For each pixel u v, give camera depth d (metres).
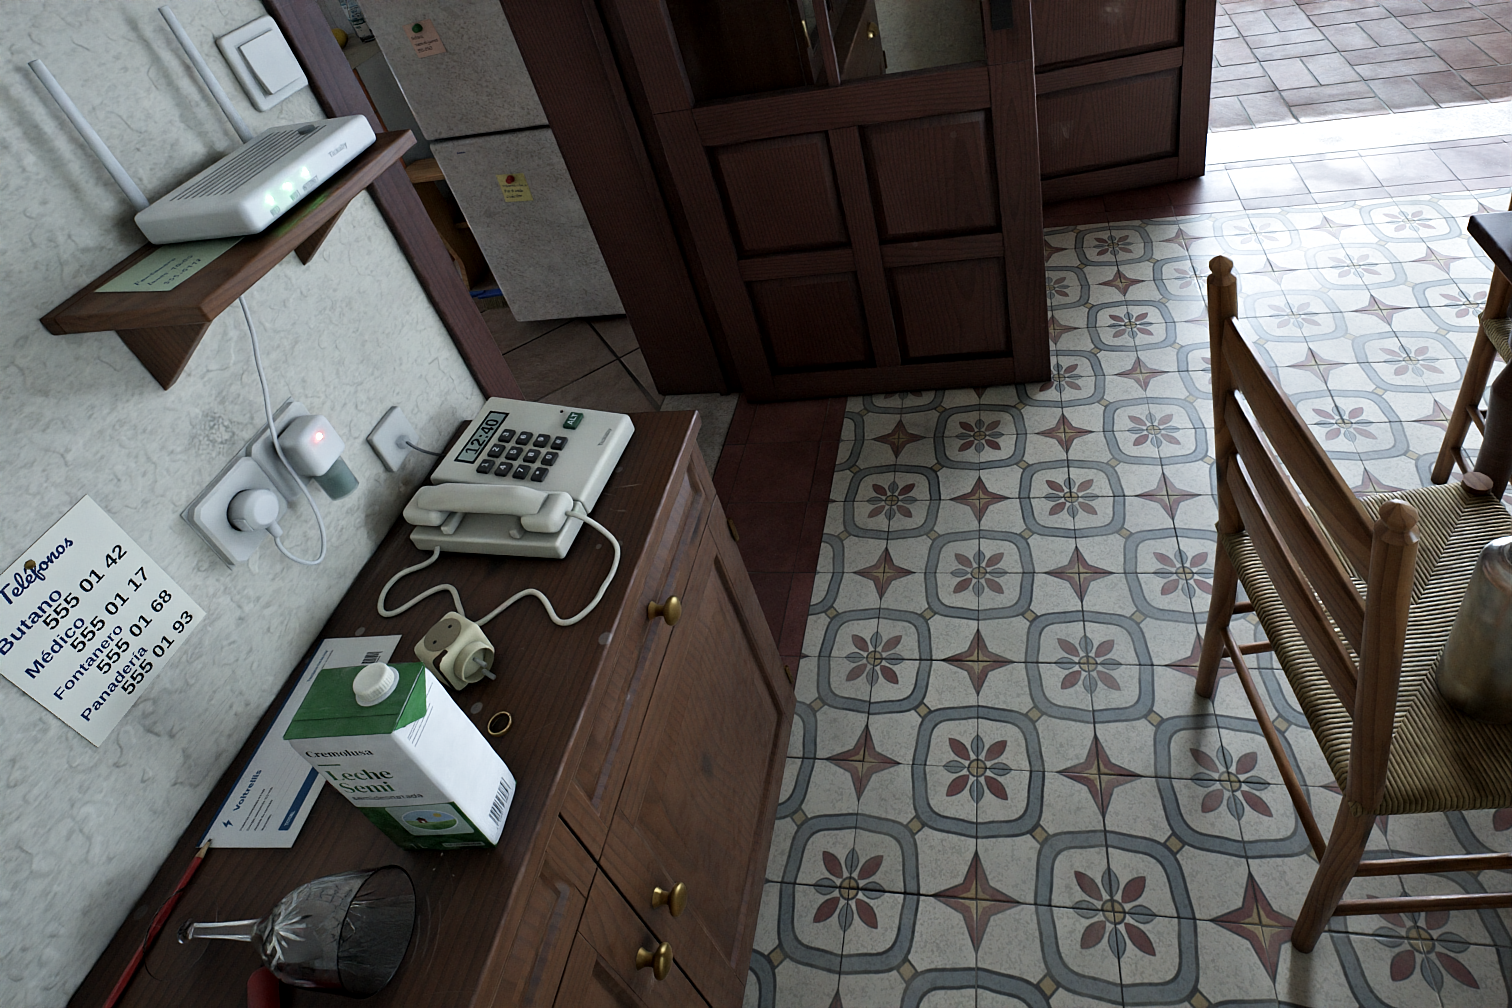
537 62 1.913
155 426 0.800
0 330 0.685
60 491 0.719
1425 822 1.298
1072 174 2.849
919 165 1.891
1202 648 1.451
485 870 0.716
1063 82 2.658
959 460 2.064
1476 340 1.541
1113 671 1.577
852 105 1.823
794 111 1.845
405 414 1.118
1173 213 2.728
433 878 0.719
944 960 1.276
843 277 2.098
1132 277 2.505
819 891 1.381
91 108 0.764
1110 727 1.498
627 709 0.948
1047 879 1.334
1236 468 1.129
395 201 1.107
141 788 0.766
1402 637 0.771
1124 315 2.375
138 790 0.763
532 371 2.714
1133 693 1.538
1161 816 1.373
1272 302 2.300
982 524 1.899
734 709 1.252
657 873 0.981
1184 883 1.295
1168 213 2.733
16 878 0.670
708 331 2.303
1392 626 0.760
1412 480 1.778
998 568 1.801
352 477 0.959
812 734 1.591
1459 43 3.272
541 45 1.887
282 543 0.925
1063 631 1.659
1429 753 0.976
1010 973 1.248
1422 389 1.965
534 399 2.593
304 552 0.951
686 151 1.932
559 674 0.855
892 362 2.230
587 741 0.858
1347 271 2.343
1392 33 3.450
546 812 0.749
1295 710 1.462
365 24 2.875
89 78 0.764
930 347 2.190
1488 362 1.545
